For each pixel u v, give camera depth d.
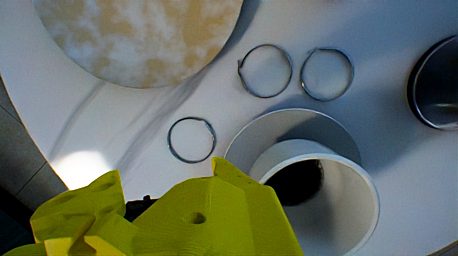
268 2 0.174
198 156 0.207
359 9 0.173
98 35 0.174
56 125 0.204
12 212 1.011
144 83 0.175
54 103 0.199
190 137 0.203
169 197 0.050
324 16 0.175
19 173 1.030
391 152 0.199
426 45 0.177
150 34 0.178
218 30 0.166
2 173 1.034
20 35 0.186
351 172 0.147
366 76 0.184
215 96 0.193
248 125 0.178
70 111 0.201
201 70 0.188
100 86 0.194
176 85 0.192
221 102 0.194
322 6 0.173
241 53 0.183
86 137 0.206
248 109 0.194
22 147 0.998
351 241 0.146
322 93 0.189
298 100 0.191
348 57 0.179
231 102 0.193
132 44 0.178
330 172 0.178
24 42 0.187
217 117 0.197
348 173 0.154
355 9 0.173
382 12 0.172
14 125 0.974
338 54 0.181
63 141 0.208
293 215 0.188
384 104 0.189
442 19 0.172
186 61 0.172
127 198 0.220
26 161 1.014
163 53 0.176
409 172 0.203
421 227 0.216
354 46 0.179
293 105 0.192
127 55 0.177
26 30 0.185
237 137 0.182
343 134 0.179
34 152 1.002
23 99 0.199
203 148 0.205
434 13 0.171
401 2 0.170
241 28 0.179
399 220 0.215
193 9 0.170
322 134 0.185
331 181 0.180
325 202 0.182
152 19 0.175
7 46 0.189
